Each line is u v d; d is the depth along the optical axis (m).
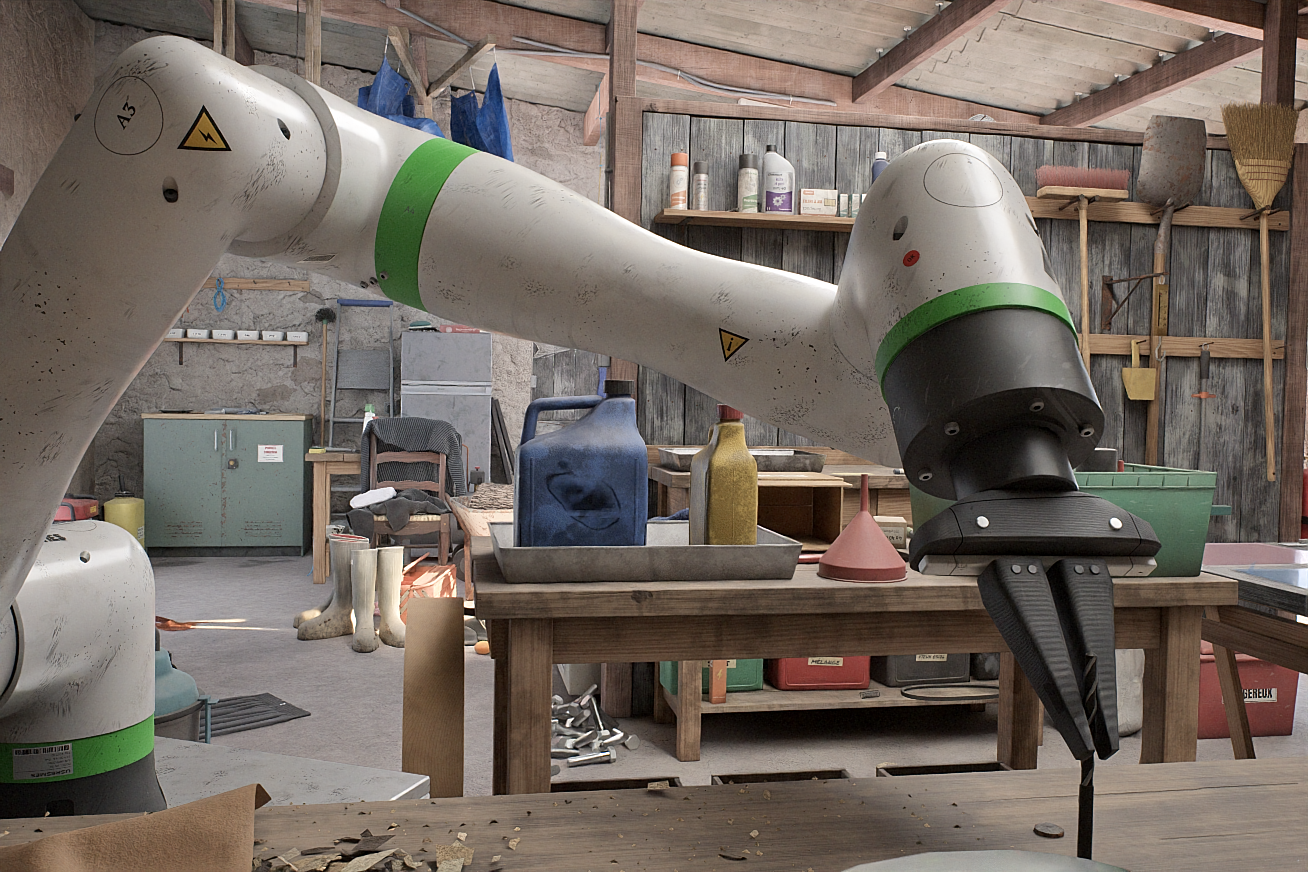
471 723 3.589
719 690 3.296
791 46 5.873
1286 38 4.157
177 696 2.398
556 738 3.450
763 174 3.603
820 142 3.727
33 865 0.402
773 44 5.862
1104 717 0.469
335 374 7.290
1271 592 1.857
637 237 0.753
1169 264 3.985
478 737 3.446
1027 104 6.302
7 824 0.498
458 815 0.519
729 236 3.681
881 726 3.641
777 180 3.586
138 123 0.599
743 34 5.814
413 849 0.480
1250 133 3.922
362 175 0.732
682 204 3.544
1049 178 3.745
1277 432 4.096
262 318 7.377
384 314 7.527
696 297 0.727
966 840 0.501
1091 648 0.485
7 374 0.632
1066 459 0.531
